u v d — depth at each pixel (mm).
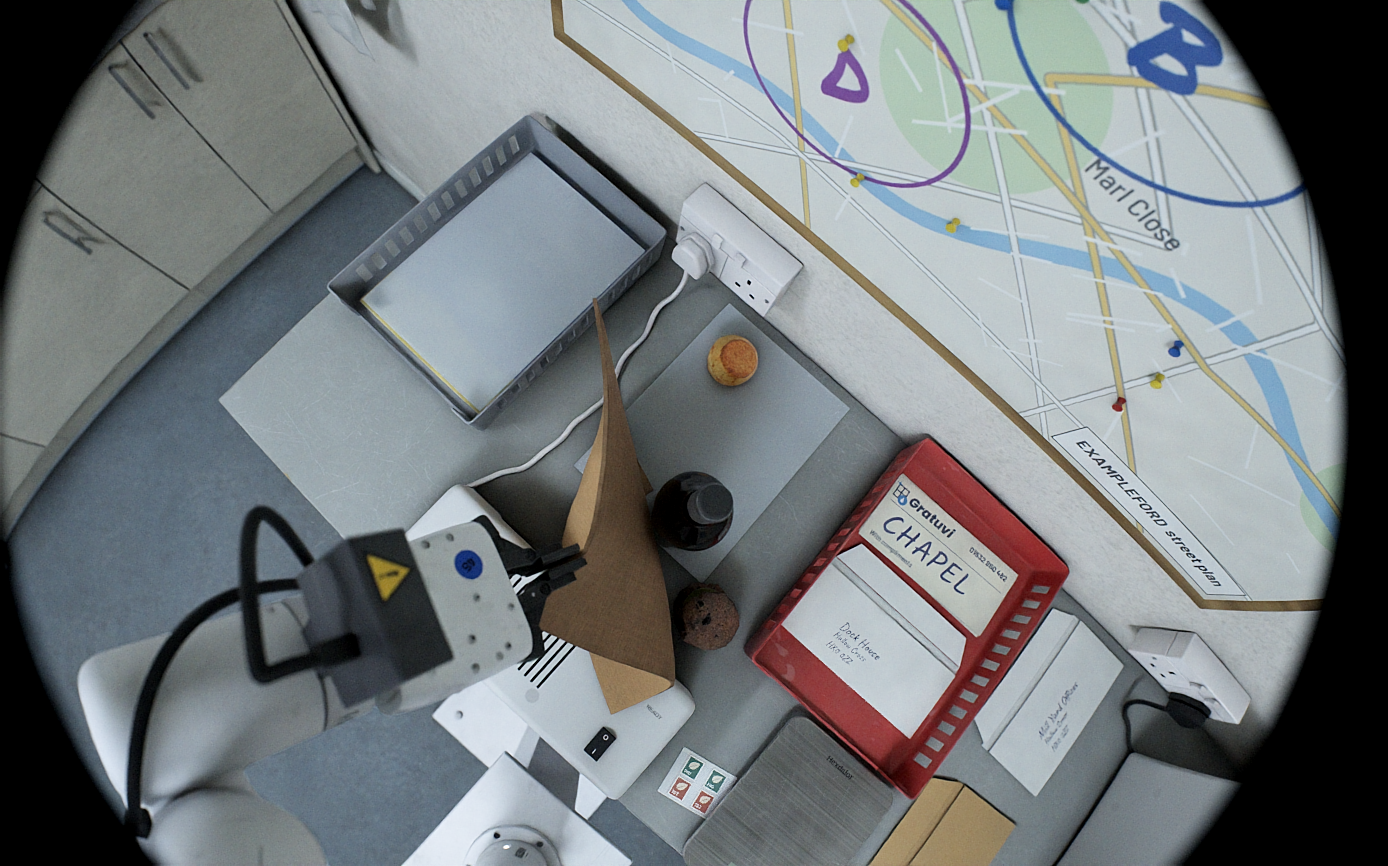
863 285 570
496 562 395
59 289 1119
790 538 739
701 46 472
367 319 742
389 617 240
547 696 597
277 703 258
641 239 799
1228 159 255
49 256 1043
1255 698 581
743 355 731
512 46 709
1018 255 410
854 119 423
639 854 1436
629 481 540
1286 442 338
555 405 747
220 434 1552
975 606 736
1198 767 722
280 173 1458
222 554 1488
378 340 743
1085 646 741
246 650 205
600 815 1448
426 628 253
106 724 202
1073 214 353
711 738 681
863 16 352
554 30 595
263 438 703
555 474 729
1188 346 355
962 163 386
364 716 1443
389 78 1119
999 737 706
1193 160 271
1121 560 616
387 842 1382
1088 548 649
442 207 756
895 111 392
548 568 461
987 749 705
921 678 710
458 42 798
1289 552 393
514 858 645
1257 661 538
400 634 240
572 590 491
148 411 1543
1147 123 277
